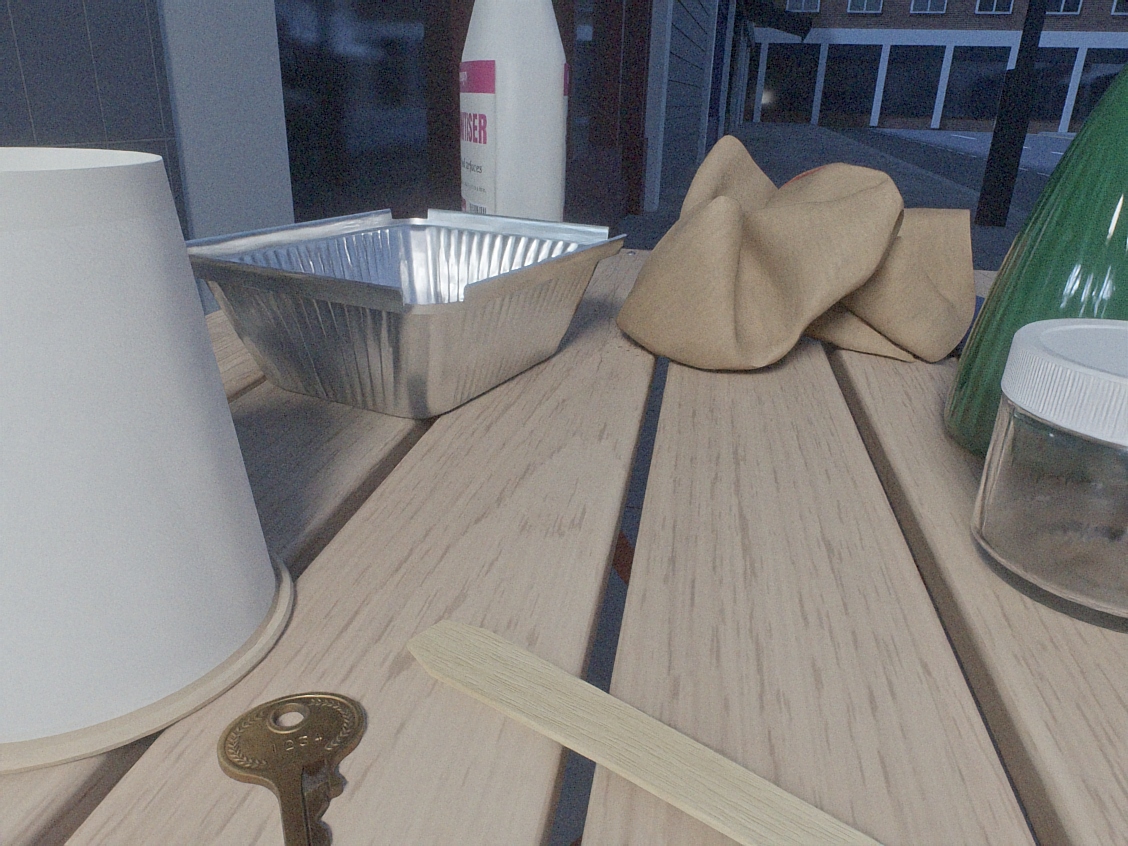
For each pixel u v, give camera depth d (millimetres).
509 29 458
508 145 473
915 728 146
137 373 131
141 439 133
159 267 135
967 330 361
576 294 333
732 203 304
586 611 177
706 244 309
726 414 291
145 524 135
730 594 185
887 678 159
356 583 184
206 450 146
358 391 278
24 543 125
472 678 151
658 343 338
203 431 146
